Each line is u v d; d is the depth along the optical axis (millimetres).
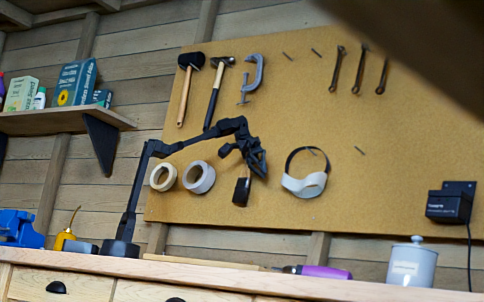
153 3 4027
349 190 2958
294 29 3404
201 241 3455
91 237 3923
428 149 2790
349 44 3116
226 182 3355
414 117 2856
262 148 3273
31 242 3218
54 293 3040
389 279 2216
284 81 3283
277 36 3366
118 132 3901
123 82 4049
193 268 2544
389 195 2846
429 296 2014
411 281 2176
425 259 2183
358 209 2914
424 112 2835
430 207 2651
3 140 4485
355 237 2971
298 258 3112
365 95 3012
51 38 4552
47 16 4546
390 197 2841
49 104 4412
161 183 3603
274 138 3245
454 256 2707
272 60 3352
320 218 3010
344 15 159
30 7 4540
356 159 2970
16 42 4778
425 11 150
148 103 3896
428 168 2773
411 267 2182
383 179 2877
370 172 2918
